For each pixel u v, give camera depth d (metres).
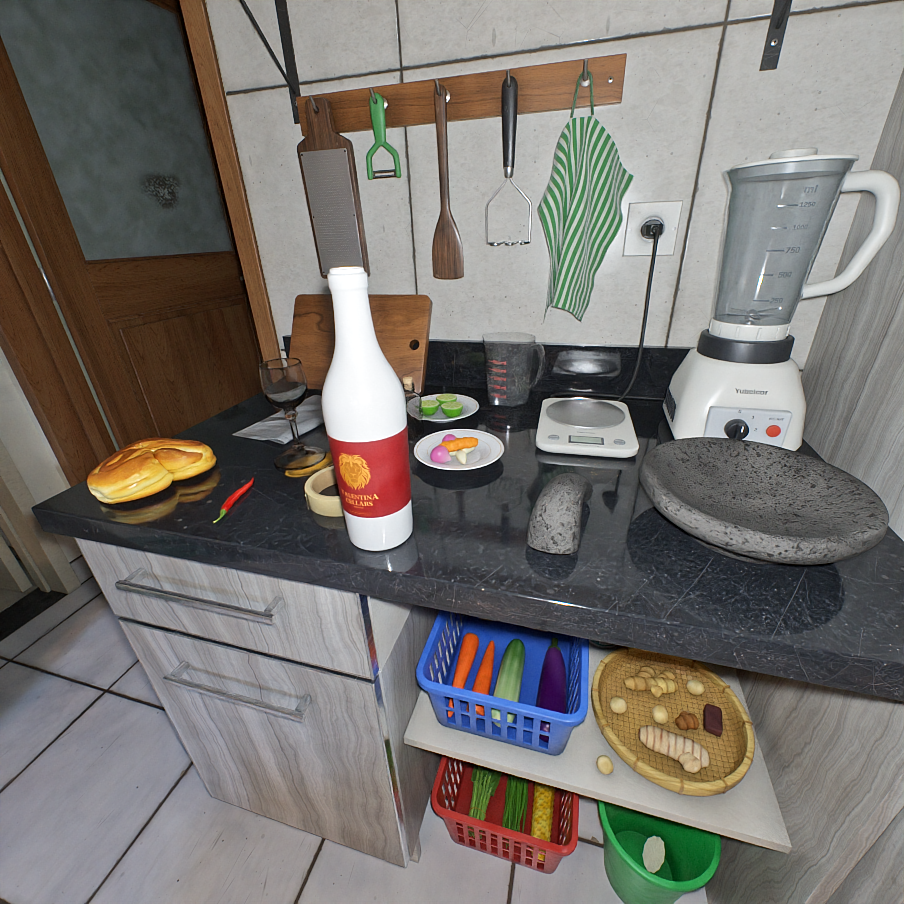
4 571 1.585
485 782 0.986
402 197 0.844
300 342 0.969
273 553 0.483
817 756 0.541
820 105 0.635
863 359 0.620
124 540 0.552
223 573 0.569
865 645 0.351
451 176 0.806
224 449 0.719
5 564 1.566
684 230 0.745
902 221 0.569
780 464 0.510
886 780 0.430
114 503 0.570
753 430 0.607
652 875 0.703
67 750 1.121
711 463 0.532
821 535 0.386
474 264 0.862
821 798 0.526
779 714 0.639
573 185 0.739
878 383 0.584
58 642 1.427
